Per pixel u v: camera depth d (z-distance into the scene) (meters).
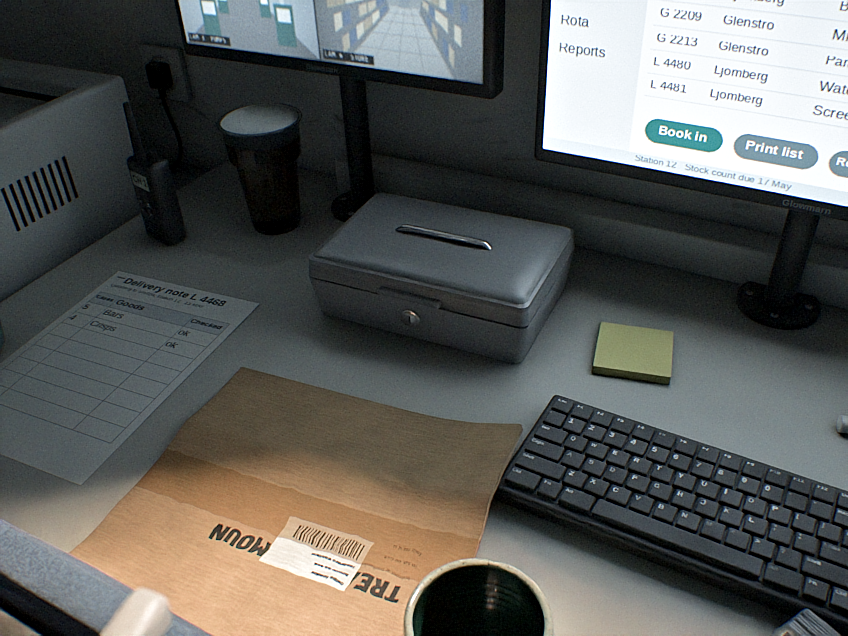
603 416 0.694
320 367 0.797
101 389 0.780
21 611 0.430
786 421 0.710
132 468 0.693
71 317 0.884
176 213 0.985
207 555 0.609
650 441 0.670
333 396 0.755
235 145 0.926
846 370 0.763
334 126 1.108
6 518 0.650
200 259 0.975
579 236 0.955
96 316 0.884
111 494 0.669
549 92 0.774
